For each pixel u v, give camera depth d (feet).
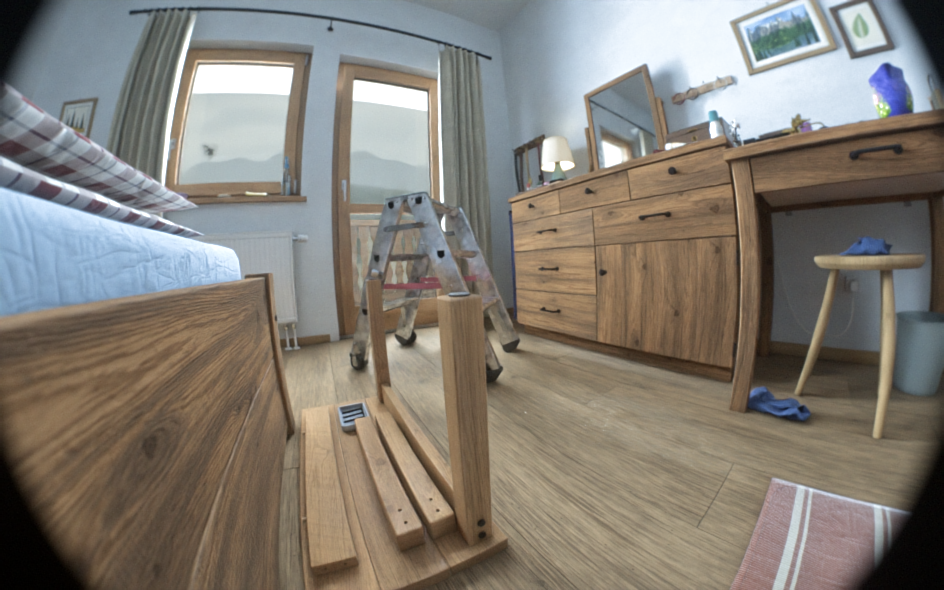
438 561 1.021
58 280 0.296
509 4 6.737
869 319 1.741
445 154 6.464
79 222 0.381
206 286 0.940
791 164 1.509
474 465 1.126
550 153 5.683
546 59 6.452
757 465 1.255
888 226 1.509
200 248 1.237
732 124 1.887
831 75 1.773
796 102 2.303
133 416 0.362
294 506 1.371
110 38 2.691
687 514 1.112
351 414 2.485
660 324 3.177
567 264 4.543
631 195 3.445
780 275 2.808
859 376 1.587
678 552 0.893
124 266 0.562
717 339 2.540
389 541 1.134
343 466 1.755
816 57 1.867
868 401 1.207
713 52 3.150
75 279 0.352
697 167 2.635
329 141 5.633
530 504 1.476
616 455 1.825
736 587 0.566
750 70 2.712
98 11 2.301
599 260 3.988
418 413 2.771
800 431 1.359
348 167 6.094
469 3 6.683
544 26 6.303
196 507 0.477
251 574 0.583
